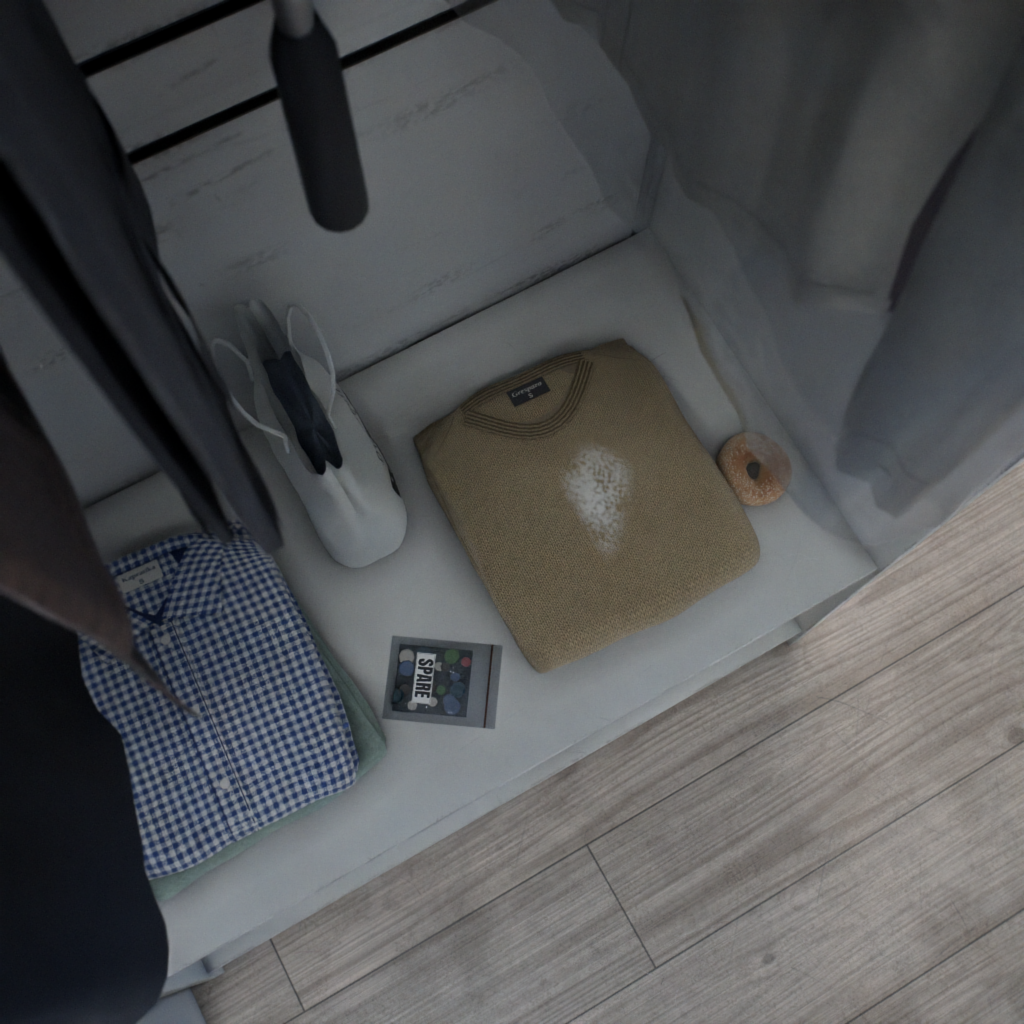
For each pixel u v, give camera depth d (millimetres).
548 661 1222
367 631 1276
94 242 244
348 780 1157
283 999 1562
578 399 1296
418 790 1227
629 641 1278
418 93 975
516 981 1574
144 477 1331
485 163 1123
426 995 1567
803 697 1695
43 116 222
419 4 882
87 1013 455
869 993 1577
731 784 1656
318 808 1197
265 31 825
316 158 470
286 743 1161
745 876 1619
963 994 1579
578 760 1662
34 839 474
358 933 1588
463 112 1032
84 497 1298
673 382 1371
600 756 1665
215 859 1170
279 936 1585
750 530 1263
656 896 1609
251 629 1196
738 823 1640
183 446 434
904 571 1754
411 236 1170
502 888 1609
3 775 467
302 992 1565
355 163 487
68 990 437
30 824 477
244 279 1084
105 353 326
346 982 1570
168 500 1317
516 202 1219
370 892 1604
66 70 415
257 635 1195
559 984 1574
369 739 1208
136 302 268
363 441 1165
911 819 1646
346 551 1221
